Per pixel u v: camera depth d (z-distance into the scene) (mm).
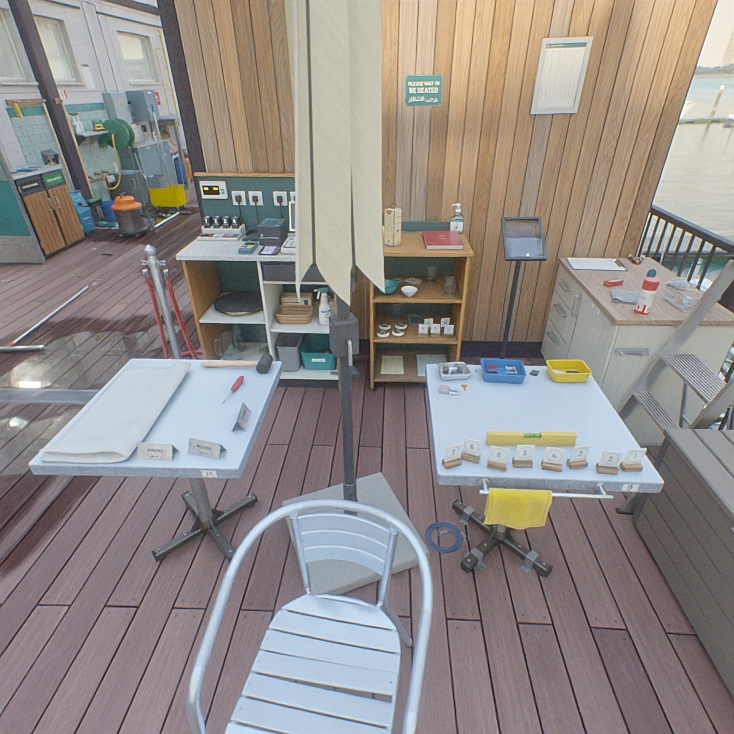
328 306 3015
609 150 2834
